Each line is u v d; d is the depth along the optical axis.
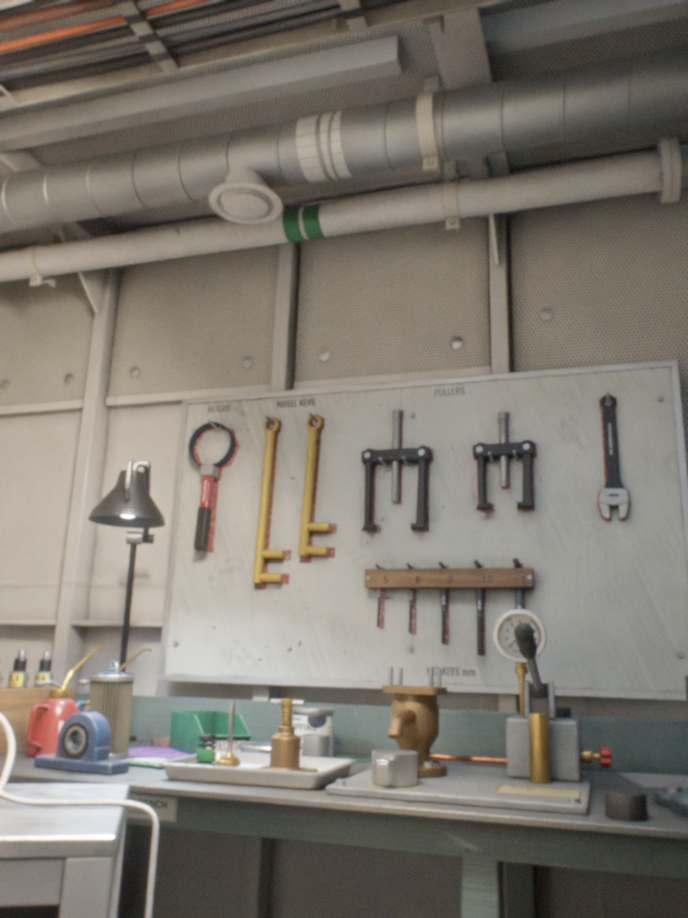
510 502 1.700
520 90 1.438
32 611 2.112
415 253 2.009
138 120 1.730
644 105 1.389
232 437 1.916
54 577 2.119
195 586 1.872
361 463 1.826
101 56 1.365
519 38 1.475
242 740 1.547
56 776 1.232
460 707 1.723
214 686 1.904
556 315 1.855
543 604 1.626
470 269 1.952
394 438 1.794
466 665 1.641
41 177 1.744
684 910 1.506
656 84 1.369
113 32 1.323
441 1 1.242
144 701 1.855
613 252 1.853
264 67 1.632
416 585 1.674
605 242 1.865
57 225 2.072
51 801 0.799
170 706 1.833
